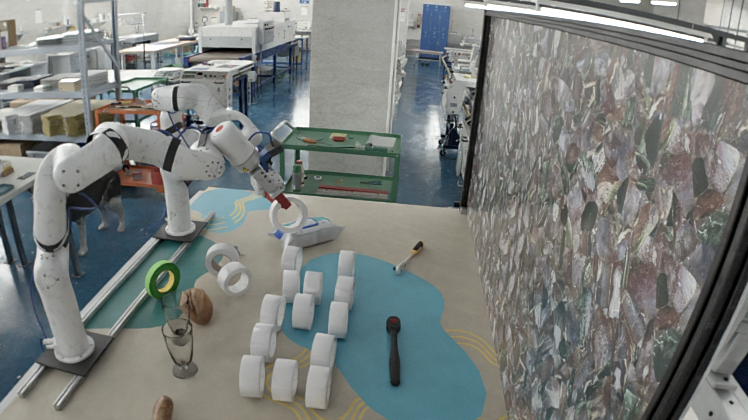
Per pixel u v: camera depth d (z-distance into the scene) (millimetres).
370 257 1891
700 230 464
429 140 6728
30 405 1036
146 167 4675
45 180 1022
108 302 1491
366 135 3606
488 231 1723
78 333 1182
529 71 1289
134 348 1306
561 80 1005
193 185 4783
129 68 12094
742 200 360
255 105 8171
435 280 1763
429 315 1565
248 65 6085
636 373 568
